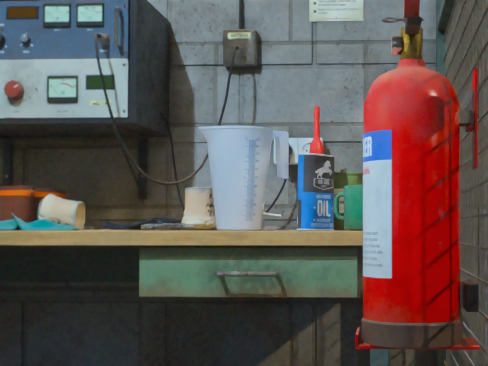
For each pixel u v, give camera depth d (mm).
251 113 2238
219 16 2246
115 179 2251
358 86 2228
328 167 1914
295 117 2233
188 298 2240
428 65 2226
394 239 1171
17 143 2268
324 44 2234
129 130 2087
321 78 2232
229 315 2230
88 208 2253
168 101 2237
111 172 2252
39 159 2261
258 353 2225
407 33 1222
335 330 2219
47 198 1976
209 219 1927
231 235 1731
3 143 2259
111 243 1742
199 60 2246
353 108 2227
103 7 1948
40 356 2250
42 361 2250
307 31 2235
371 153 1200
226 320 2230
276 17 2240
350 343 2217
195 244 1734
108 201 2251
